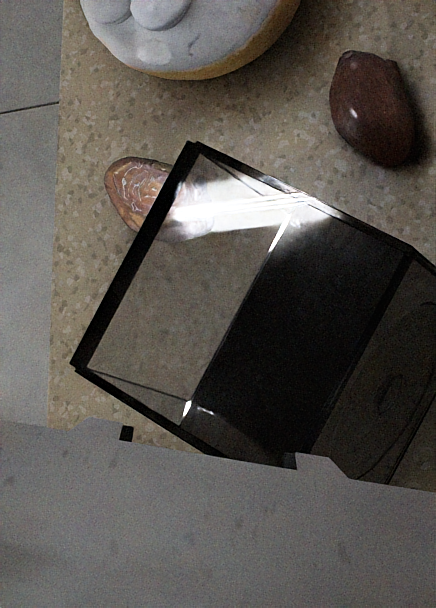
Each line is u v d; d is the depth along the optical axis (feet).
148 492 0.487
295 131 1.507
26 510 0.451
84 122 1.635
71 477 0.487
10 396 4.523
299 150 1.500
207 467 0.523
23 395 4.501
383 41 1.483
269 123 1.523
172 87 1.591
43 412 4.452
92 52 1.653
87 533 0.441
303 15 1.534
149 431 1.506
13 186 4.704
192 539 0.452
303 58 1.522
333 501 0.511
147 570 0.422
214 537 0.457
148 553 0.435
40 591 0.394
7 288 4.622
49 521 0.445
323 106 1.498
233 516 0.479
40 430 0.530
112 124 1.616
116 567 0.420
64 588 0.399
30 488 0.470
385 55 1.478
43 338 4.514
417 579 0.451
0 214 4.703
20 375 4.523
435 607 0.431
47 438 0.523
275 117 1.522
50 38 4.776
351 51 1.441
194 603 0.405
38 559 0.415
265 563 0.443
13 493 0.463
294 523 0.482
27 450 0.506
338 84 1.425
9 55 4.841
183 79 1.523
